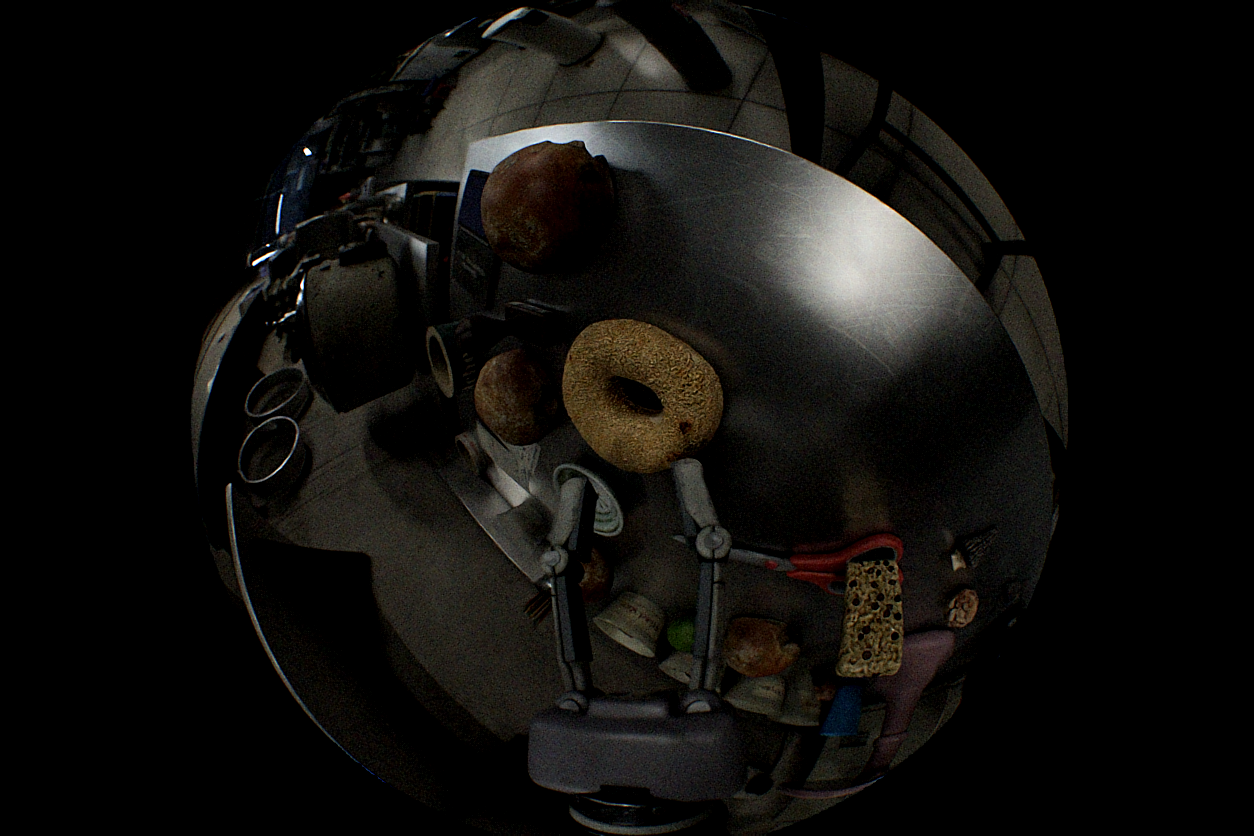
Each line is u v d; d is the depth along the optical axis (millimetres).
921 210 287
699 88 410
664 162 102
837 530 139
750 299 119
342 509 318
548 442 289
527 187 97
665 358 125
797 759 160
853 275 83
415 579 319
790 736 223
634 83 486
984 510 59
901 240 59
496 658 284
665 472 207
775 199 86
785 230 92
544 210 108
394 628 237
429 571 342
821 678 198
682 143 90
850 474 122
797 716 205
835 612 163
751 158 79
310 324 187
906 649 97
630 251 142
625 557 314
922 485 93
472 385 309
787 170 74
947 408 73
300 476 288
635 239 136
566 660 54
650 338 132
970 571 65
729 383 147
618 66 431
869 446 110
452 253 251
